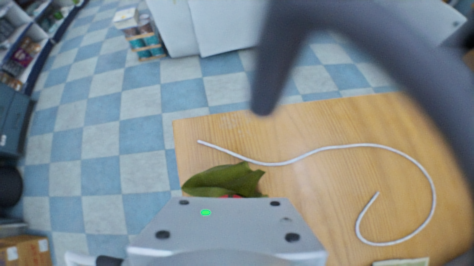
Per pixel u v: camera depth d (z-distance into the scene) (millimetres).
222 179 246
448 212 252
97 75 1485
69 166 1148
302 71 1360
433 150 314
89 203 1035
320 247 58
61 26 1839
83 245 913
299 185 315
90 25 1897
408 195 283
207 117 381
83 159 1165
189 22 1146
